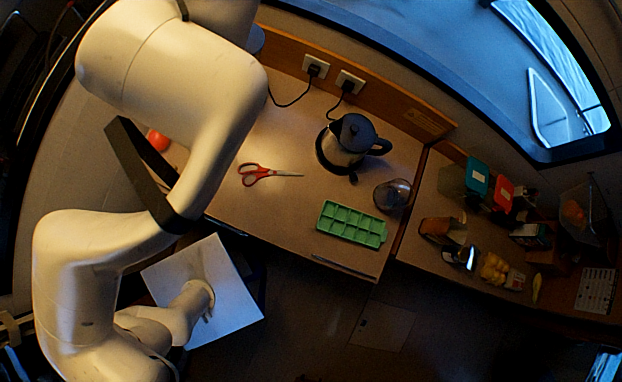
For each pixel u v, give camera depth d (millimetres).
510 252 947
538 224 789
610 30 126
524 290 957
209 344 1447
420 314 1773
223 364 1444
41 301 81
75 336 97
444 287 1841
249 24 164
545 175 658
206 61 109
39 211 320
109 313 130
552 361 1626
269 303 1569
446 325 1813
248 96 124
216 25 135
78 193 466
